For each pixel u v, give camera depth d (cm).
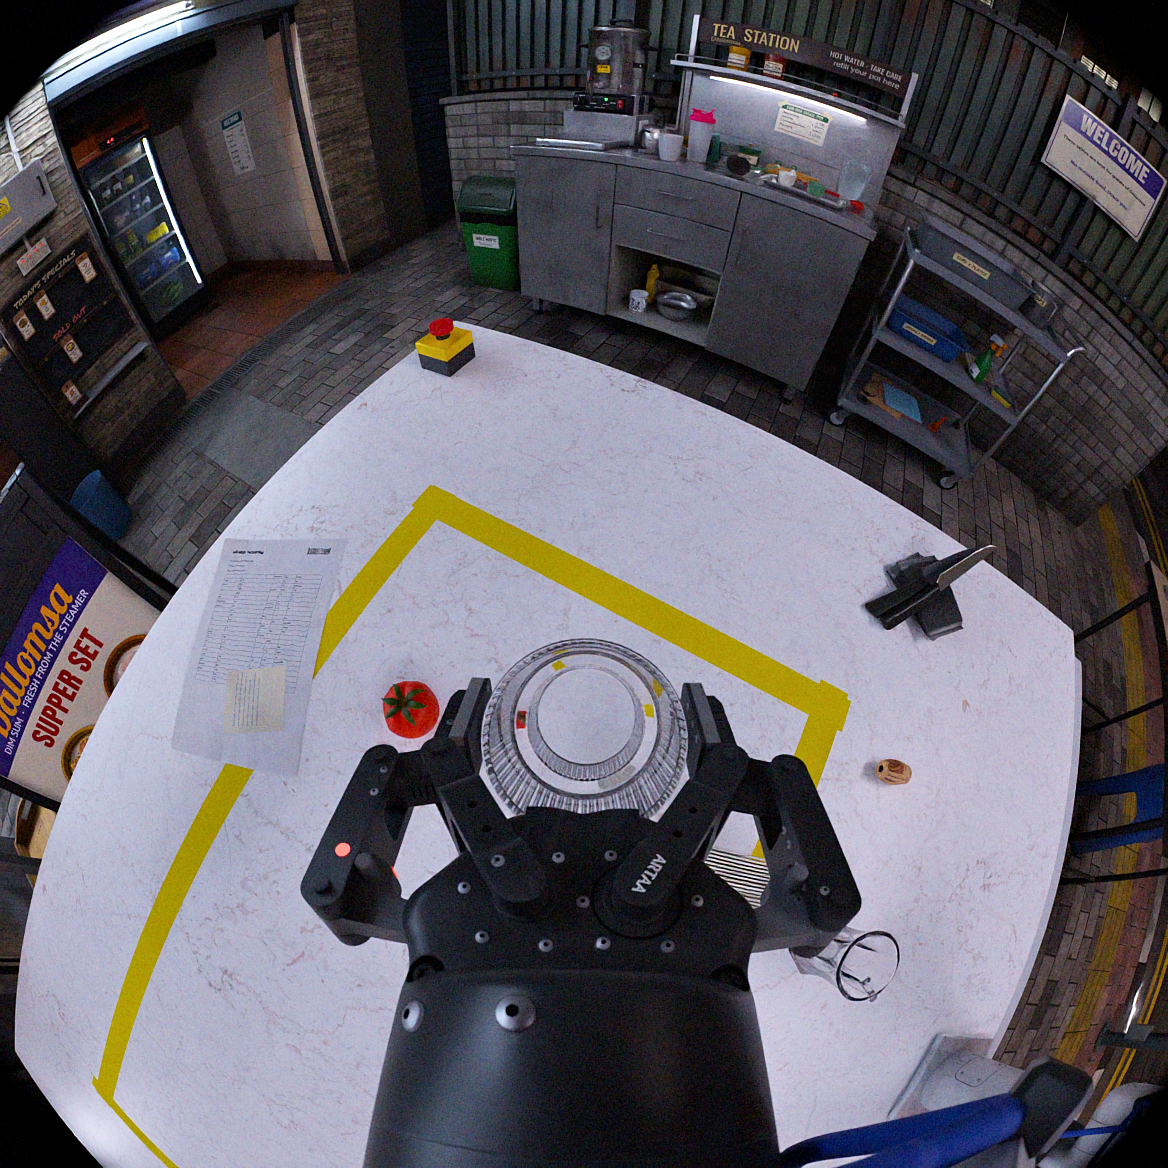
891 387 168.9
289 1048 25.2
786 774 12.4
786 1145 21.8
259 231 216.9
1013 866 35.8
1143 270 56.4
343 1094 23.5
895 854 38.1
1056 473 157.4
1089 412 121.6
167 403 163.5
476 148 171.0
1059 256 85.1
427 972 7.1
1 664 32.1
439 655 46.6
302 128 132.8
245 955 29.6
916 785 41.6
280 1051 24.7
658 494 57.3
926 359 123.8
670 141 102.0
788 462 61.5
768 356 158.4
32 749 38.1
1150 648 133.9
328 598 48.7
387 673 45.3
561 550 52.8
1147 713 116.1
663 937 8.1
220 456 155.0
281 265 244.7
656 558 53.0
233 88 98.4
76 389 101.9
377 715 43.3
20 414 71.7
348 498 55.3
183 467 152.9
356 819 10.4
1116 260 64.9
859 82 80.5
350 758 41.1
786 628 49.7
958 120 70.9
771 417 172.7
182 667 43.3
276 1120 19.1
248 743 40.4
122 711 39.5
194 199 184.8
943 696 46.4
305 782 39.4
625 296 184.2
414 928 8.0
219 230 224.2
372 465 58.0
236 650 45.0
